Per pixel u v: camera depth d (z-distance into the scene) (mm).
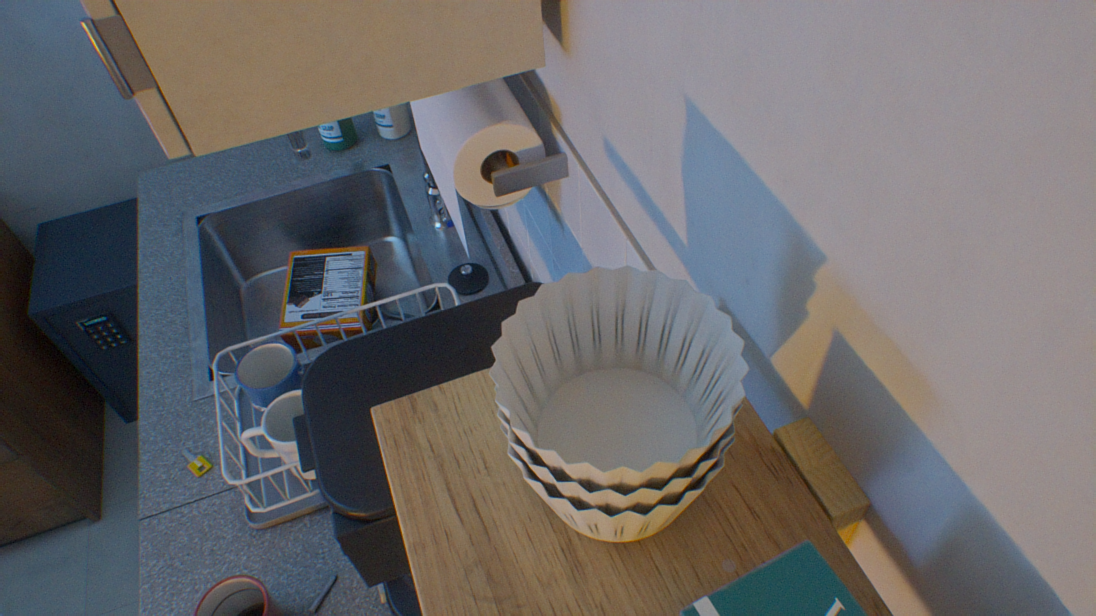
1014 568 311
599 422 398
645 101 529
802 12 330
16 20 1712
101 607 1846
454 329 733
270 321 1430
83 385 2156
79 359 1977
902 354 338
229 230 1426
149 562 949
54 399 1965
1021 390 277
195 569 939
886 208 317
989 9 239
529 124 750
